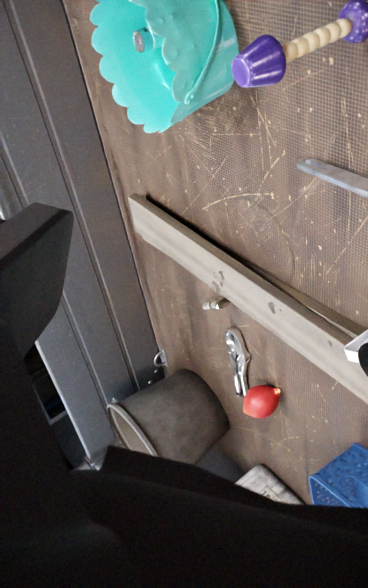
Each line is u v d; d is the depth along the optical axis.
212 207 1.059
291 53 0.572
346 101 0.686
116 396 1.735
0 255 0.079
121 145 1.232
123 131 1.190
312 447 1.246
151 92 0.890
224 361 1.390
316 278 0.915
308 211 0.845
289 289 0.977
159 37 0.773
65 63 1.170
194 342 1.485
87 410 1.683
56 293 0.110
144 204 1.202
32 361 3.495
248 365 1.291
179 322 1.497
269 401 1.210
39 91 1.166
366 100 0.663
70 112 1.224
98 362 1.620
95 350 1.591
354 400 1.012
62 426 3.590
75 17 1.107
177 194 1.143
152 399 1.520
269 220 0.936
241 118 0.859
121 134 1.205
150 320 1.682
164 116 0.866
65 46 1.155
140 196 1.225
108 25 0.835
